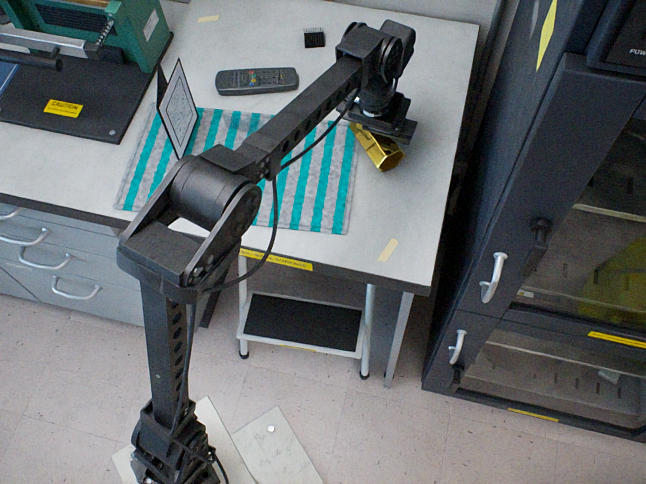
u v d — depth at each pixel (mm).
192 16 1314
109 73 1228
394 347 1477
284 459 1726
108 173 1129
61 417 1810
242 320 1694
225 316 1945
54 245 1380
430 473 1710
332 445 1752
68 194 1110
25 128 1184
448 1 1262
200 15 1315
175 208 631
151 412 817
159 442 811
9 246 1469
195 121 1167
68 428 1795
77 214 1106
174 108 1054
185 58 1258
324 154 1130
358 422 1780
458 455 1730
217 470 972
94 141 1164
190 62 1252
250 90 1193
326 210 1073
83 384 1855
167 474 902
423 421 1776
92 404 1826
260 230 1064
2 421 1809
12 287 1804
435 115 1171
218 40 1279
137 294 1550
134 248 589
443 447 1741
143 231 606
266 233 1060
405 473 1711
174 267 579
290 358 1875
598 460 1714
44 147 1161
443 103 1184
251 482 963
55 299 1800
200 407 1019
